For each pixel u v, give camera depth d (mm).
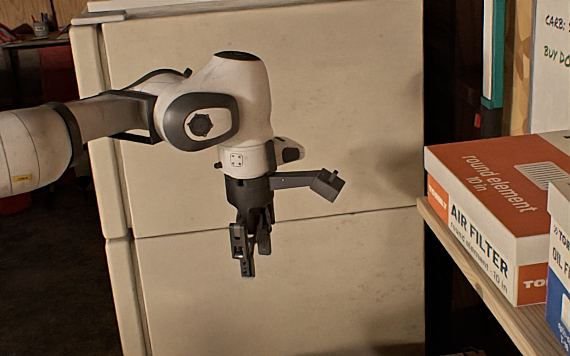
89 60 1516
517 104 1432
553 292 726
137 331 1738
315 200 1685
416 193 1712
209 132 1094
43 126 1004
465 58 1789
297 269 1738
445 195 955
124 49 1518
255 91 1122
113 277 1685
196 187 1638
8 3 5103
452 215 938
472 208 859
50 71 5221
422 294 1805
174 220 1657
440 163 952
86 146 5138
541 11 1272
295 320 1783
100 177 1602
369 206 1708
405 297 1802
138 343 1749
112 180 1607
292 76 1582
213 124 1093
